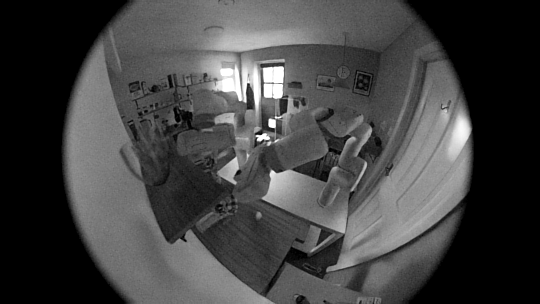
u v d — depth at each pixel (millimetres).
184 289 85
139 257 66
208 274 206
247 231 605
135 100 1174
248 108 3463
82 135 51
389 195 684
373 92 1598
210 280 180
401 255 250
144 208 183
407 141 609
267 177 275
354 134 470
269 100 3229
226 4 547
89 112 74
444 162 223
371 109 1658
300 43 1842
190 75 1870
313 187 903
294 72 2278
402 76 609
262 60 2499
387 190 741
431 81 300
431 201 253
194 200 270
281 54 2197
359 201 1219
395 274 210
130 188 167
